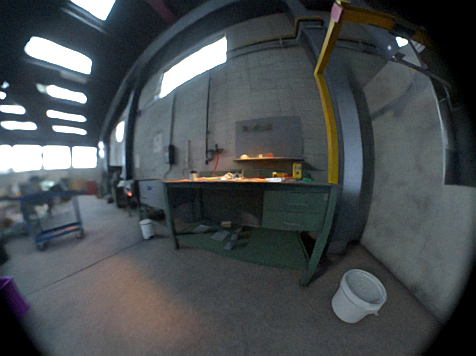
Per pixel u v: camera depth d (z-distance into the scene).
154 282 0.601
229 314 0.441
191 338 0.265
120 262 0.676
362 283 0.268
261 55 0.944
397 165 0.359
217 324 0.370
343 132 0.642
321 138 0.958
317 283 0.560
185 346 0.214
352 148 0.631
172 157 1.837
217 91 1.341
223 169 1.511
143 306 0.373
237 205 1.513
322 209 0.501
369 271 0.417
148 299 0.438
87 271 0.377
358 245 0.794
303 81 0.860
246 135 1.291
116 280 0.470
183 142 1.737
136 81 2.033
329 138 0.686
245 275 0.785
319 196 0.501
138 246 1.013
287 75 0.916
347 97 0.524
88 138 5.508
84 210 1.747
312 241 1.153
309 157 1.060
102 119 4.613
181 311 0.424
